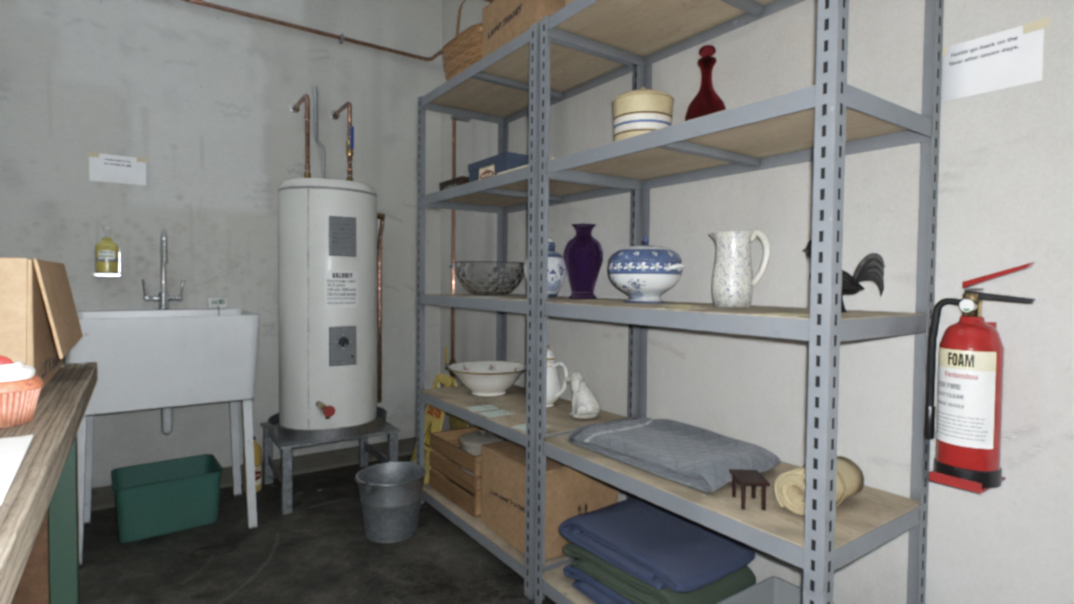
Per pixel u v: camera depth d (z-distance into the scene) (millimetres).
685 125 1293
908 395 1345
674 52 1890
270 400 2898
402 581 1937
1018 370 1177
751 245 1686
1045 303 1141
